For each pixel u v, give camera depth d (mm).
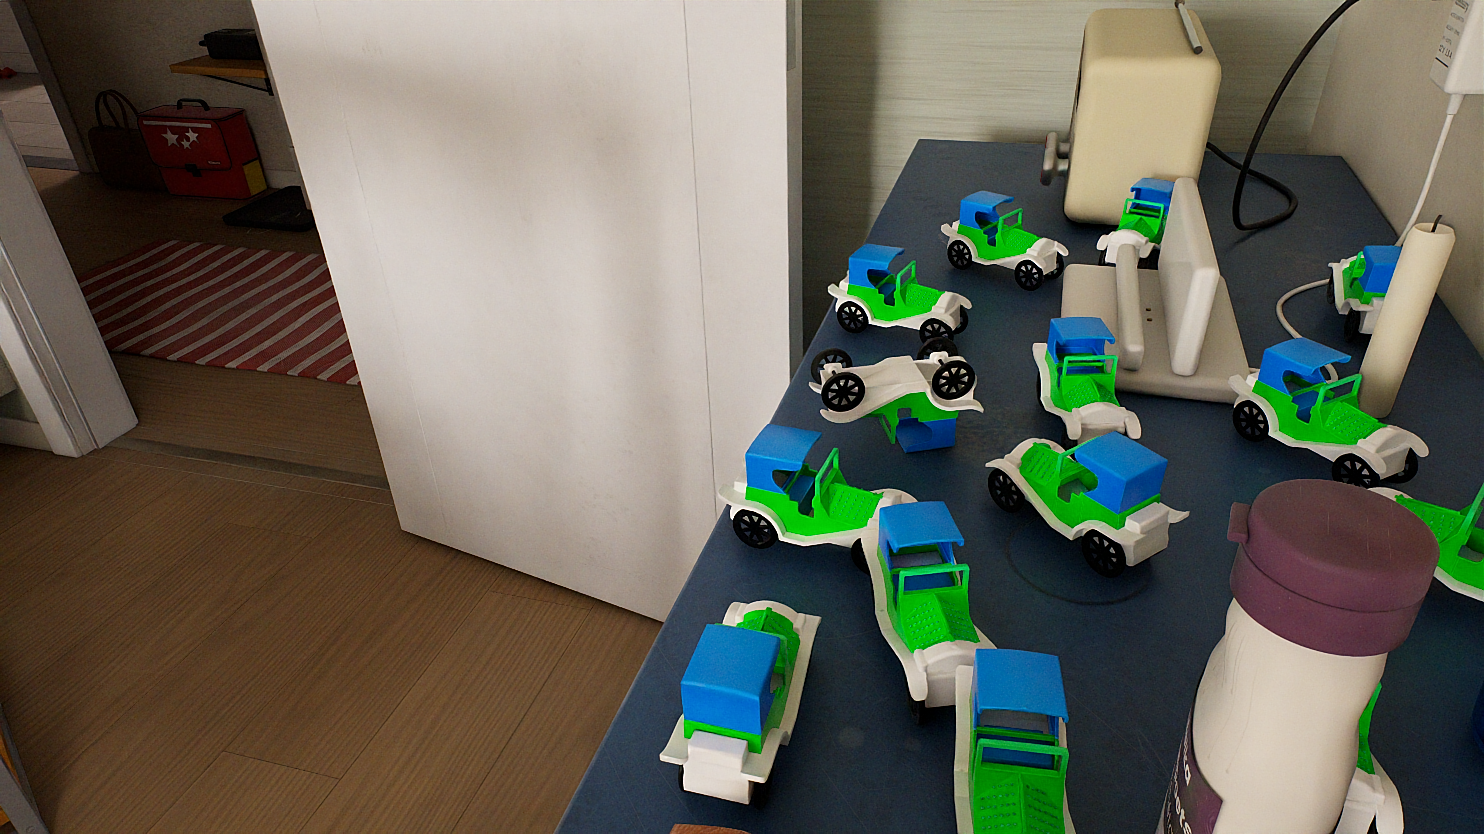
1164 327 638
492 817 1287
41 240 1919
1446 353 630
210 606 1657
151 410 2226
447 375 1527
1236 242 798
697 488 1388
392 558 1749
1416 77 816
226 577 1720
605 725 1410
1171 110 761
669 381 1314
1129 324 604
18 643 1599
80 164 3774
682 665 418
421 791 1326
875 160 1273
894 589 408
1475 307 651
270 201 3432
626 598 1590
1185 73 747
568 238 1275
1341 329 662
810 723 389
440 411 1579
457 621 1605
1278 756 242
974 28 1160
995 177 959
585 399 1407
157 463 2038
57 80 3612
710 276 1197
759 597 452
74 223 3305
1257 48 1090
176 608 1656
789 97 1044
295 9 1304
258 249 3042
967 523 495
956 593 398
